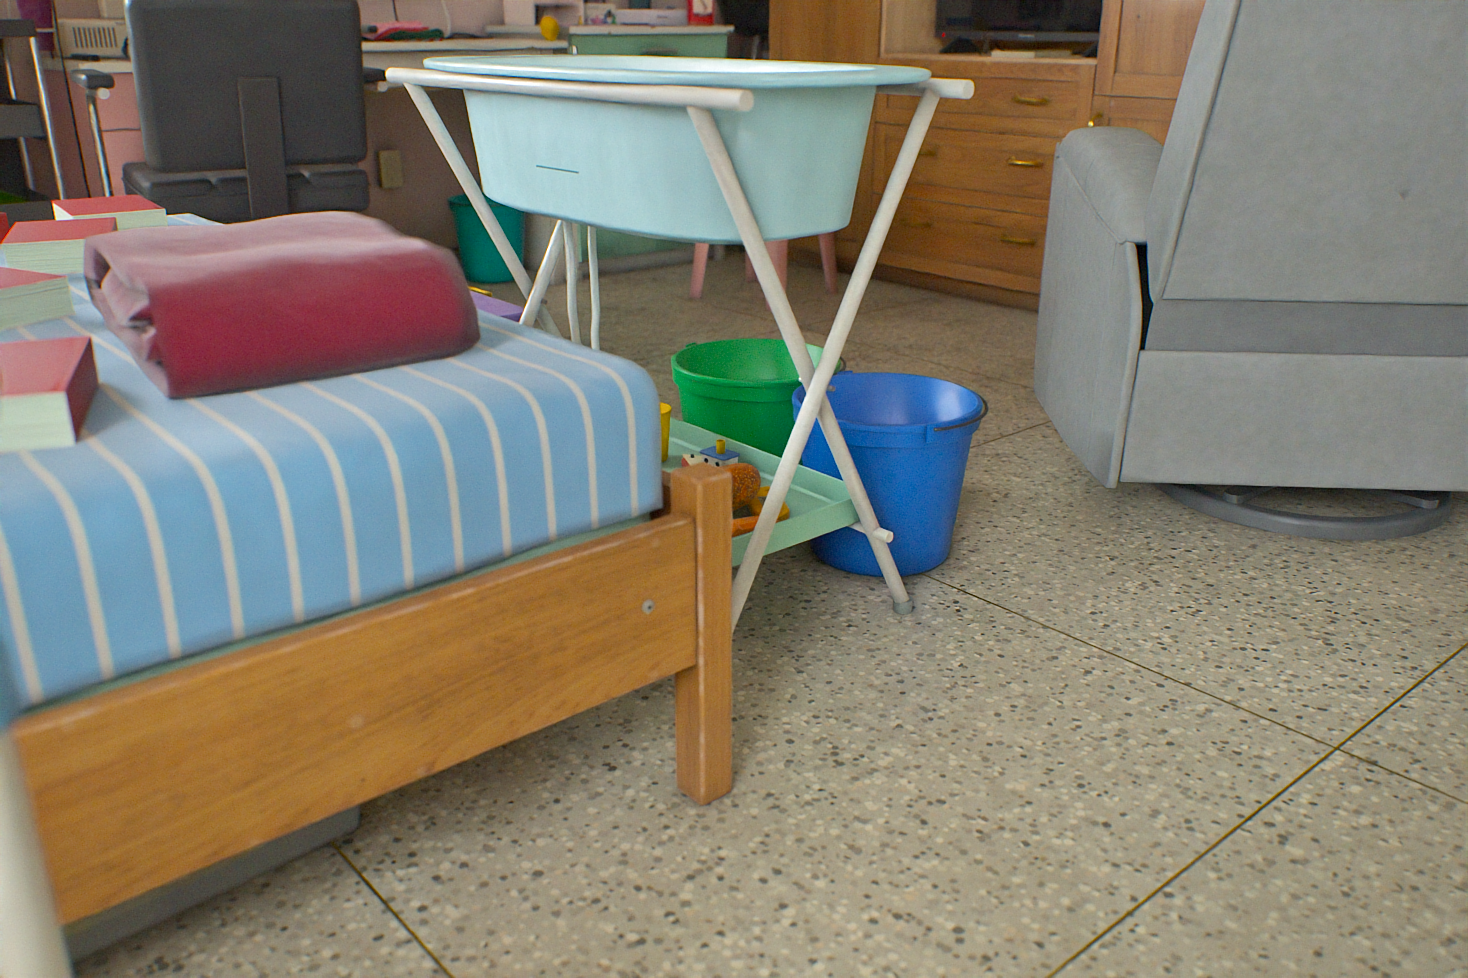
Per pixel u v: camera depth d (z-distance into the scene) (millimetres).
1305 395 1900
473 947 1165
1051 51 3561
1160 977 1130
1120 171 2082
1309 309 1844
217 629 982
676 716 1366
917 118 1521
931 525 1905
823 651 1711
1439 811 1367
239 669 967
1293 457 1950
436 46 3523
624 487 1219
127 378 1178
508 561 1157
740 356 2295
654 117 1432
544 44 3746
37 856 558
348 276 1181
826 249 3849
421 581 1095
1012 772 1437
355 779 1066
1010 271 3653
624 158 1490
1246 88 1597
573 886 1247
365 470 1033
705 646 1301
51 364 1054
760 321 3572
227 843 1001
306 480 1002
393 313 1179
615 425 1193
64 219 1925
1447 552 2032
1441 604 1851
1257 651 1713
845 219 1538
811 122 1414
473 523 1114
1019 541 2072
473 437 1096
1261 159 1666
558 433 1152
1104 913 1210
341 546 1034
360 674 1040
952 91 1493
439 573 1105
